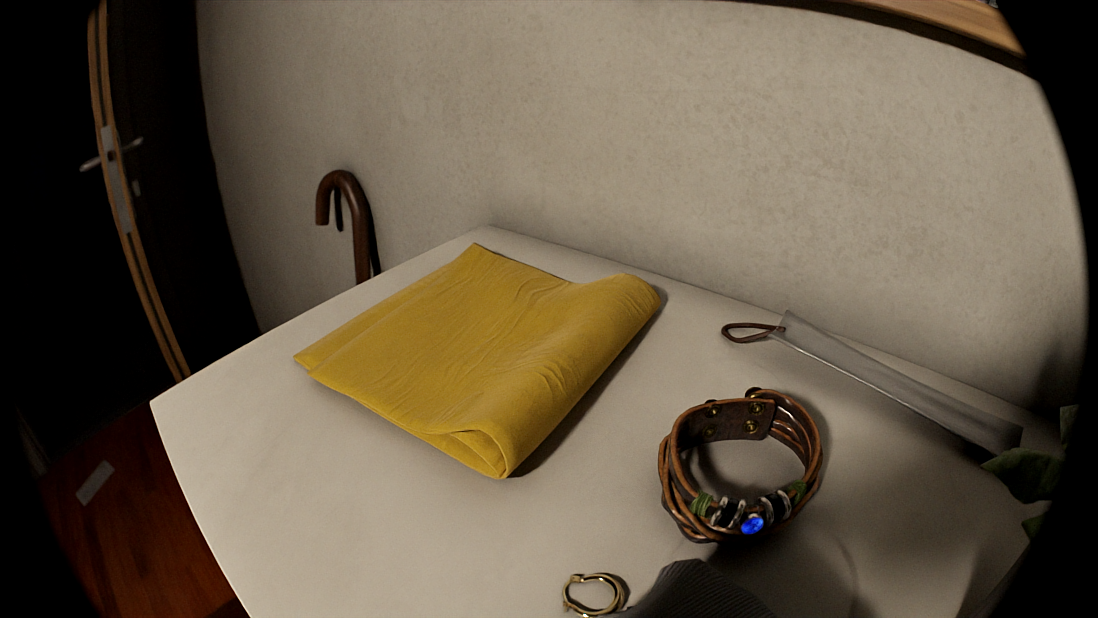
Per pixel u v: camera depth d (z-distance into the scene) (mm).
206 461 208
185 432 225
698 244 336
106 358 1732
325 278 800
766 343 285
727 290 336
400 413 233
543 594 158
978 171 182
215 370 277
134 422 1368
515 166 414
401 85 462
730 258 324
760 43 242
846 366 244
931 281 230
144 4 969
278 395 257
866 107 218
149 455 1237
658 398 250
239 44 710
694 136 301
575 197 388
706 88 280
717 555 167
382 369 265
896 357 261
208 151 1106
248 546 167
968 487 163
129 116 1113
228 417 239
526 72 362
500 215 452
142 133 1193
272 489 197
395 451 223
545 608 153
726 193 305
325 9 491
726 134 286
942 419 204
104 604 694
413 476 210
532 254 403
